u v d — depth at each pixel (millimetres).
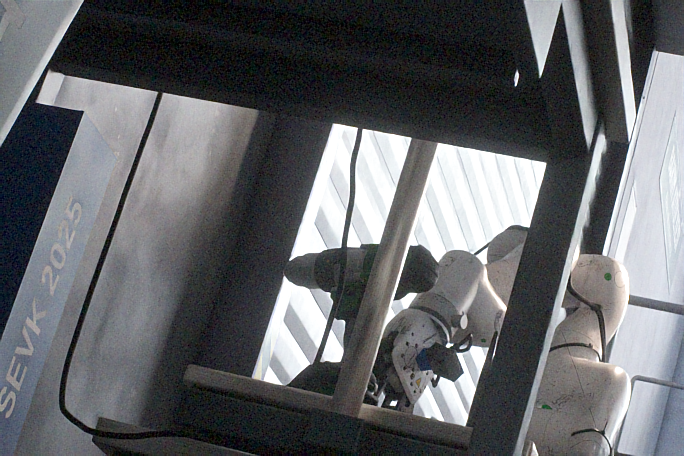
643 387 7834
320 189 2710
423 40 1411
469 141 1713
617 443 6714
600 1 1494
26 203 1156
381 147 3134
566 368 2869
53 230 1165
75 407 2230
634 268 6808
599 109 1677
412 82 1732
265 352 2611
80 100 2082
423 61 1404
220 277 2631
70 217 1185
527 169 4366
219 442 2058
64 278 1194
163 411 2515
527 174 4377
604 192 5547
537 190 4561
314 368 2121
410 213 2045
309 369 2183
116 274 2275
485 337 2666
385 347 2509
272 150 2710
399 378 2526
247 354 2590
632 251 6667
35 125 1178
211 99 1795
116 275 2275
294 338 2850
